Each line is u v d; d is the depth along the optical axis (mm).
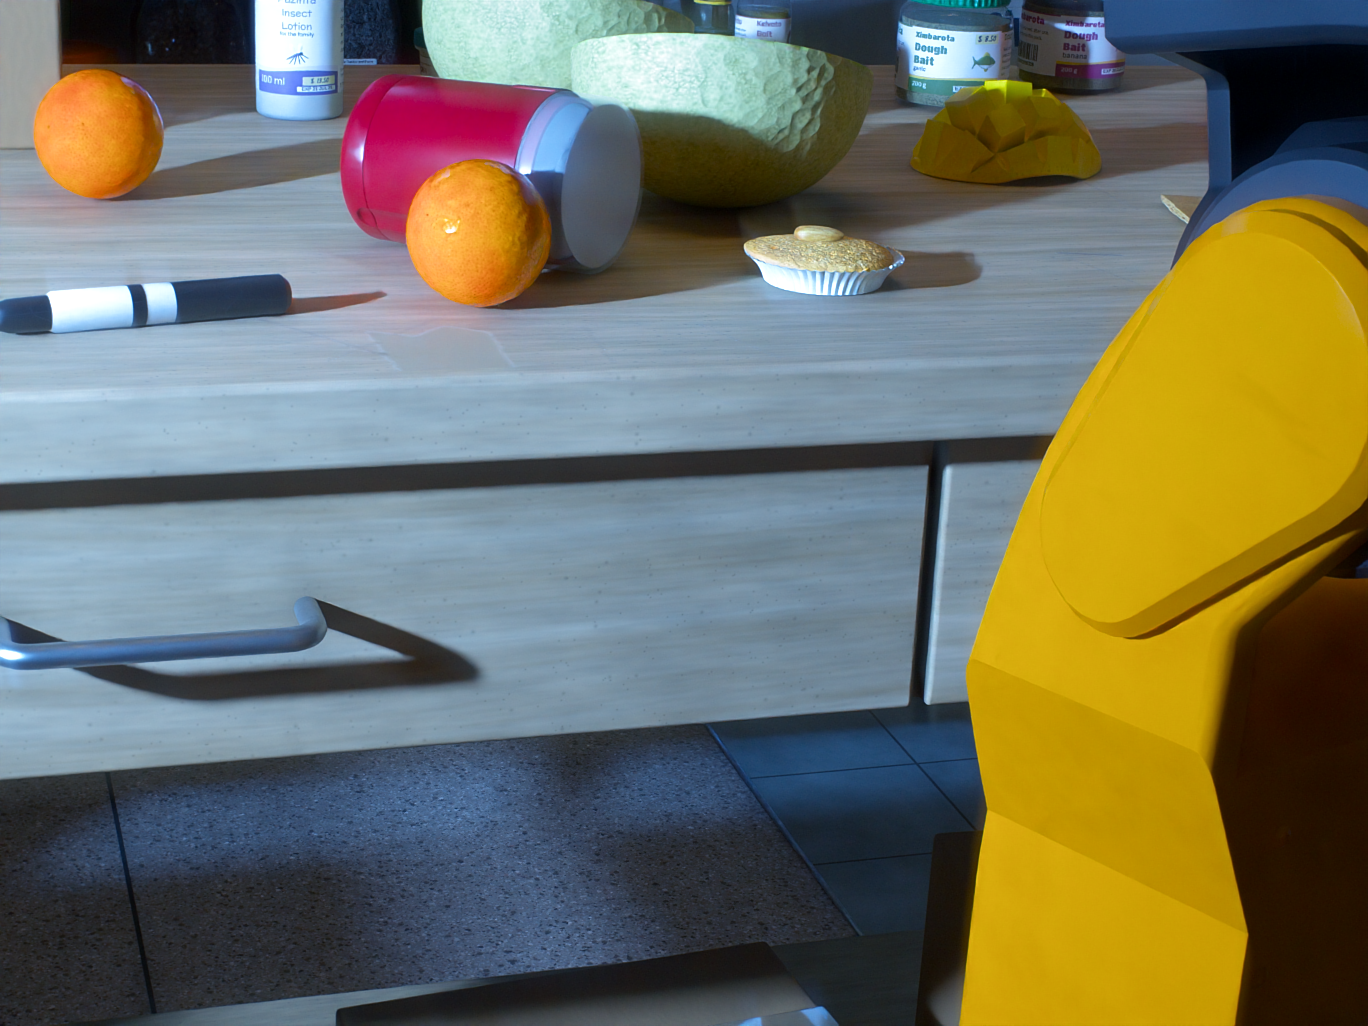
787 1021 1489
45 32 1306
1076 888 759
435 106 1113
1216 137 696
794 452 1043
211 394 935
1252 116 696
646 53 1193
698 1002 1503
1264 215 614
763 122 1197
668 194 1250
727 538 1047
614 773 2639
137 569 974
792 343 1034
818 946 1902
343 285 1086
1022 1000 787
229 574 986
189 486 969
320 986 2197
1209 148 699
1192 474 642
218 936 2271
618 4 1343
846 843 2504
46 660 936
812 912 2372
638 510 1030
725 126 1194
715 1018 1487
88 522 962
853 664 1085
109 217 1184
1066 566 685
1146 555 660
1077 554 681
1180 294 636
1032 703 724
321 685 1013
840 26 3197
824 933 2335
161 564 976
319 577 998
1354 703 717
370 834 2478
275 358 973
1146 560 660
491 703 1039
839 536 1063
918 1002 1688
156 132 1201
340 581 1001
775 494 1047
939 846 1639
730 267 1154
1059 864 763
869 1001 1829
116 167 1190
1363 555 630
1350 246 598
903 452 1059
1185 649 666
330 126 1426
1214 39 647
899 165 1404
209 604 988
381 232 1144
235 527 981
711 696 1069
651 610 1047
